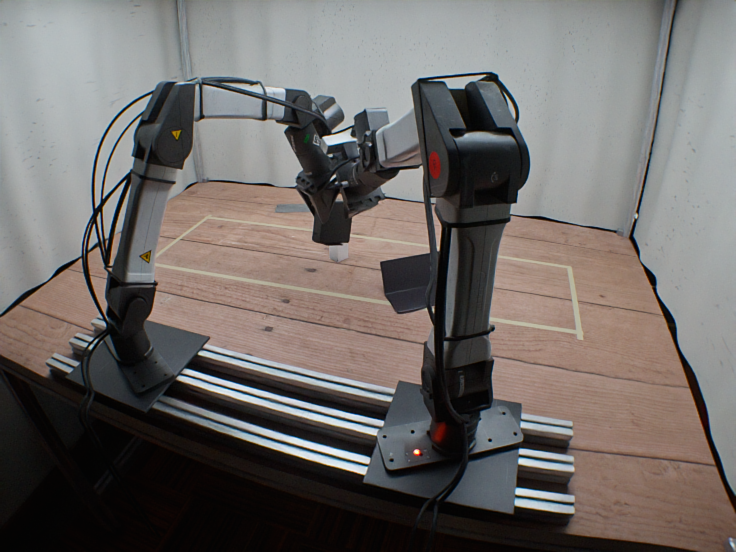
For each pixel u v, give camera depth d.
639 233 1.159
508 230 1.231
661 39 0.897
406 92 1.247
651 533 0.464
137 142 0.628
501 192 0.429
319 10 1.183
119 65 1.128
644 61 0.967
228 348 0.818
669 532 0.461
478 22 1.079
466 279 0.455
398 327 0.869
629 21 0.929
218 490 1.478
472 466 0.554
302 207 1.366
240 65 1.348
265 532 1.343
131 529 1.306
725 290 0.633
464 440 0.512
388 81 1.254
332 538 1.330
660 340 0.802
